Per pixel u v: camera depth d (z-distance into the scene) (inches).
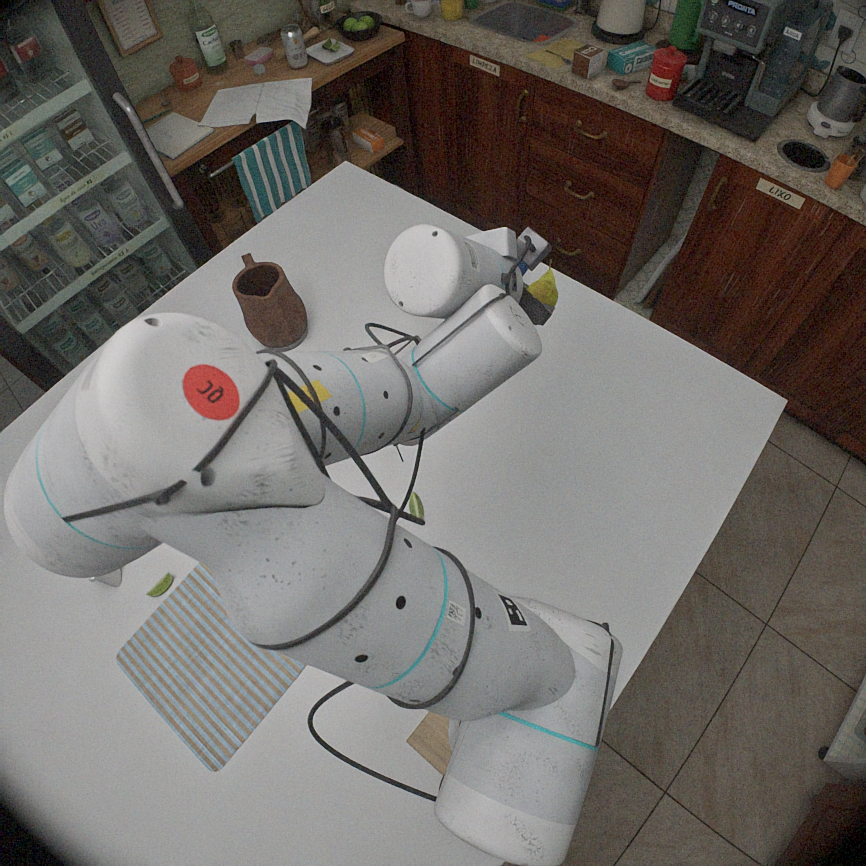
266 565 10.22
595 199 69.78
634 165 61.92
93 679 31.87
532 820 14.34
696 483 37.05
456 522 36.47
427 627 12.32
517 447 39.14
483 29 66.26
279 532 10.27
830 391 63.82
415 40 71.84
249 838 27.25
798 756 52.74
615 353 43.01
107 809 27.81
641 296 78.51
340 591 10.87
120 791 28.41
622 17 60.50
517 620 15.07
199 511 9.50
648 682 58.27
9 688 31.41
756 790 51.47
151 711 30.89
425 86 77.24
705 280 66.68
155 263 60.21
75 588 35.01
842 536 65.16
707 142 53.12
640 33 63.11
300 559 10.41
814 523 66.34
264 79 60.79
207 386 9.51
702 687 57.54
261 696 31.26
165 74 61.11
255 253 50.95
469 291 22.23
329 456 16.91
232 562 10.19
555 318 45.12
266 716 30.72
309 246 51.03
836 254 51.47
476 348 21.36
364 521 11.97
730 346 71.15
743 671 58.03
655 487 37.06
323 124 70.56
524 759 15.15
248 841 27.16
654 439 38.95
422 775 28.85
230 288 48.74
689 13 55.83
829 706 55.07
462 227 51.35
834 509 67.08
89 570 11.48
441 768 28.67
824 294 55.85
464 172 84.53
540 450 38.93
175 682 31.73
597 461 38.28
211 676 31.91
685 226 83.76
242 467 9.38
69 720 30.51
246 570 10.24
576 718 15.83
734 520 67.31
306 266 49.66
